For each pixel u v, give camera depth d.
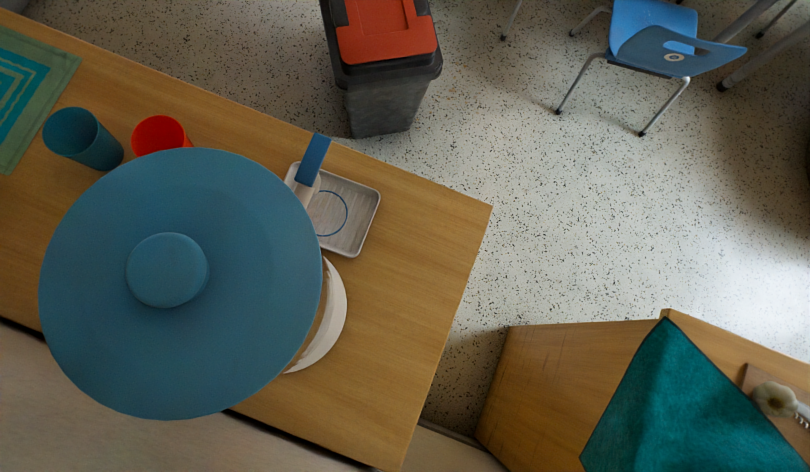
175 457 0.453
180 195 0.314
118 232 0.305
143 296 0.272
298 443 0.662
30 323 0.648
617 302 1.510
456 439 1.282
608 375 0.795
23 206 0.682
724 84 1.685
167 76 0.746
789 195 1.649
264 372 0.299
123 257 0.301
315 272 0.316
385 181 0.737
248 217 0.314
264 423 0.694
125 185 0.316
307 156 0.519
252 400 0.650
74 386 0.533
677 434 0.646
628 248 1.554
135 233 0.305
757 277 1.570
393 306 0.695
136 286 0.273
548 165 1.596
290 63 1.600
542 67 1.680
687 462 0.629
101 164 0.670
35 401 0.453
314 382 0.662
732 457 0.620
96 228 0.305
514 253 1.517
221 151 0.330
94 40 1.559
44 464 0.351
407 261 0.712
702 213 1.605
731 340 0.686
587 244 1.545
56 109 0.719
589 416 0.802
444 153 1.574
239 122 0.739
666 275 1.544
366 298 0.695
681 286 1.540
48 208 0.685
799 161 1.682
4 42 0.734
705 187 1.628
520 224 1.541
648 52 1.265
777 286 1.568
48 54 0.736
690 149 1.657
